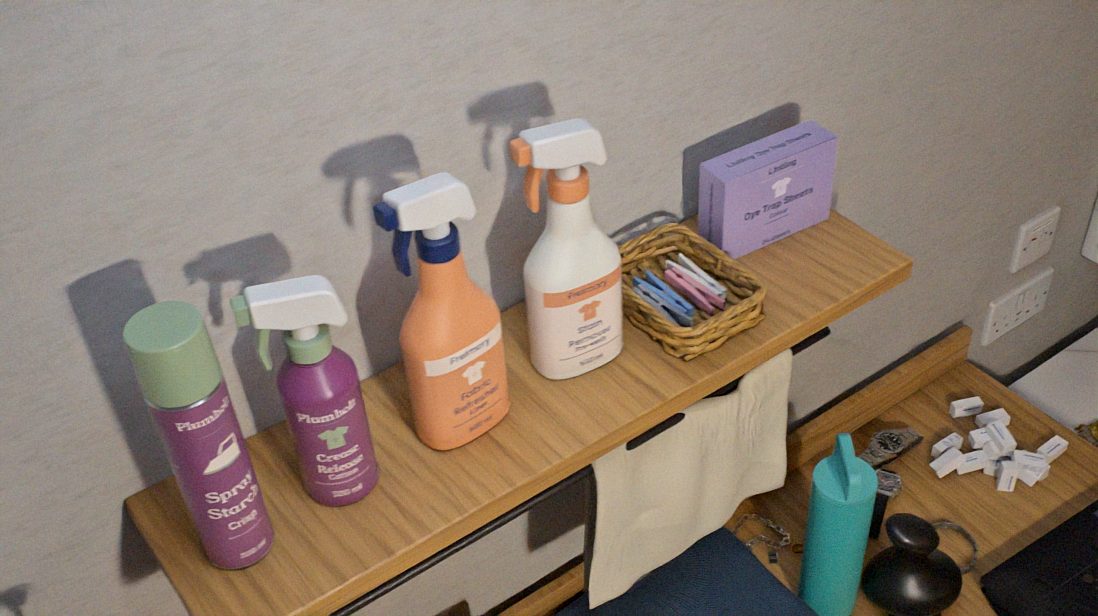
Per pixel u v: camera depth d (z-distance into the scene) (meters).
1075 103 1.659
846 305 1.179
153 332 0.820
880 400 1.701
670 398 1.083
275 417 1.083
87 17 0.796
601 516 1.173
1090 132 1.731
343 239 1.022
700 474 1.243
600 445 1.054
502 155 1.079
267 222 0.967
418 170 1.031
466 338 0.981
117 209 0.882
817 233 1.251
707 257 1.189
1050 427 1.690
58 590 1.038
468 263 1.125
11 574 0.999
